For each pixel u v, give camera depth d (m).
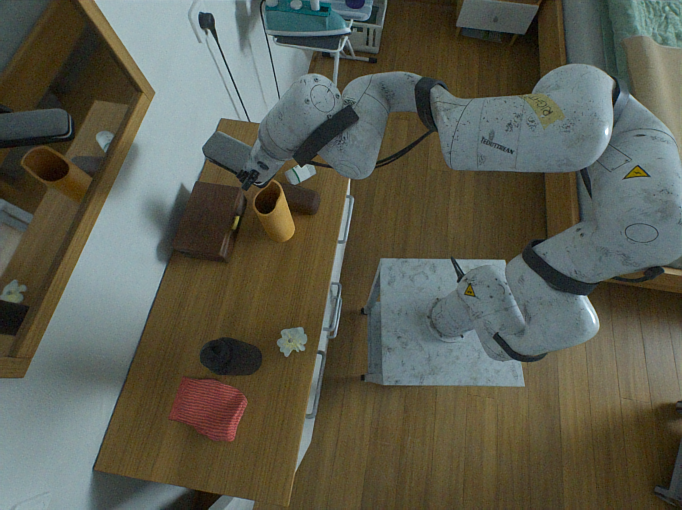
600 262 0.430
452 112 0.390
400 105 0.490
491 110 0.372
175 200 0.920
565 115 0.339
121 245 0.742
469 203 1.899
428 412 1.530
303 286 0.905
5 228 0.488
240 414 0.784
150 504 1.037
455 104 0.394
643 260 0.382
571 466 1.462
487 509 1.405
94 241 0.667
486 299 0.597
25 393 0.571
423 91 0.421
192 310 0.881
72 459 0.697
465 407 1.538
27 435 0.587
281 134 0.468
